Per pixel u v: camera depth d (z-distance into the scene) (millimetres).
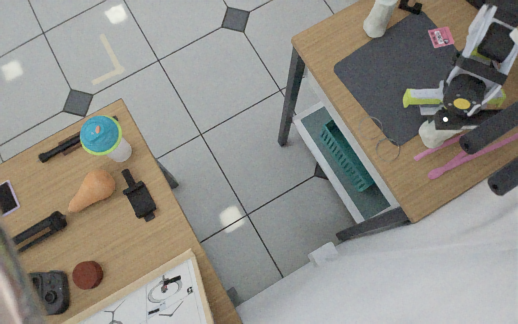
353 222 1774
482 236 398
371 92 992
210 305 946
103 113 1059
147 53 1977
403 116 976
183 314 773
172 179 1681
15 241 948
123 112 1059
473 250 408
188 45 1983
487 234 393
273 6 2023
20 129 1900
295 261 1741
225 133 1878
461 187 938
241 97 1917
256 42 1981
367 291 530
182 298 822
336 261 1122
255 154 1852
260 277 1729
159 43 1989
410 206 930
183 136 1878
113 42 1994
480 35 679
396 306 390
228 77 1942
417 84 994
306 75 1169
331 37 1031
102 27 2014
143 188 1004
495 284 291
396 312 372
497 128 488
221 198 1809
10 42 2006
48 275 936
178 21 2014
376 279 572
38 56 1985
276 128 1879
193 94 1925
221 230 1778
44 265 973
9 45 2003
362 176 1364
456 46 1019
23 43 2005
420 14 1038
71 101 1927
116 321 859
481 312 259
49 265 973
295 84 1224
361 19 1041
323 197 1802
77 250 980
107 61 1971
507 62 689
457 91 711
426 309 331
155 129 1888
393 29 1029
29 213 1002
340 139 1536
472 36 706
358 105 988
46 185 1018
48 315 946
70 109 1918
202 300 785
